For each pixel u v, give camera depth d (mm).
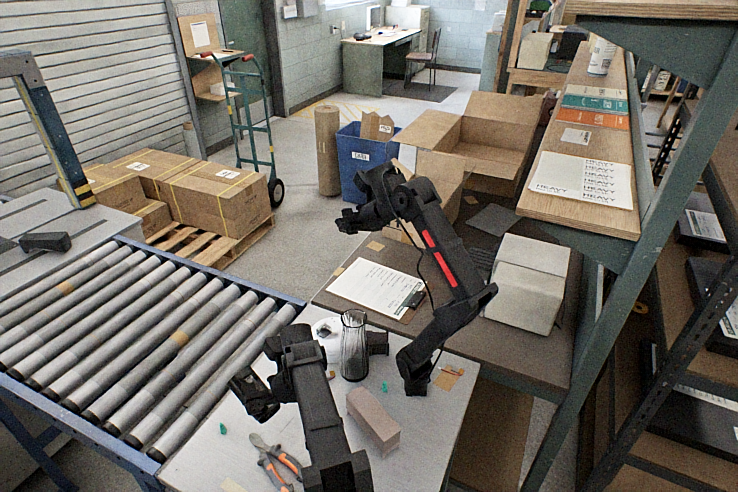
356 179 947
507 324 1313
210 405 1091
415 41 7034
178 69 3839
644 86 6318
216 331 1289
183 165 3253
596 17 705
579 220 879
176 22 3674
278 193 3593
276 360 841
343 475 541
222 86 4166
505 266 1283
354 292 1424
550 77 4074
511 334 1279
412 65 7194
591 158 1140
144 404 1088
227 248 2945
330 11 5902
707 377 1116
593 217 889
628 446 1354
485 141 2494
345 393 1106
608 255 908
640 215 890
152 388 1115
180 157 3377
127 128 3542
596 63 1861
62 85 3018
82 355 1228
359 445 989
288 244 3204
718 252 1569
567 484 1776
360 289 1437
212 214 2981
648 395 1220
